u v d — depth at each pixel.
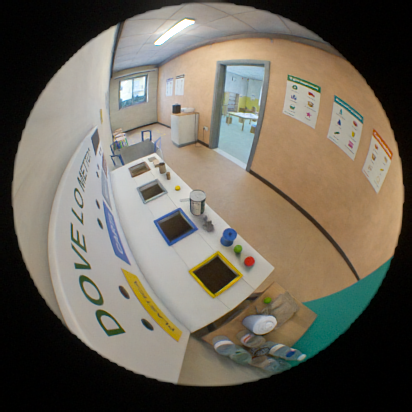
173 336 0.116
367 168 0.429
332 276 0.787
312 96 0.740
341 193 0.976
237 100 6.014
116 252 0.254
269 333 0.202
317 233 1.394
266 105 1.395
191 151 2.714
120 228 0.466
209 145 2.811
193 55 1.521
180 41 0.893
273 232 1.443
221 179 2.091
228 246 0.500
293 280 0.954
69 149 0.160
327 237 1.296
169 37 0.600
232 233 0.480
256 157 2.027
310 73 0.471
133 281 0.231
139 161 0.906
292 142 1.397
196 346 0.148
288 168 1.633
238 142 3.317
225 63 1.307
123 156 1.674
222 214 1.608
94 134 0.395
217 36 0.704
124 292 0.144
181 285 0.371
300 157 1.396
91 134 0.342
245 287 0.372
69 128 0.137
